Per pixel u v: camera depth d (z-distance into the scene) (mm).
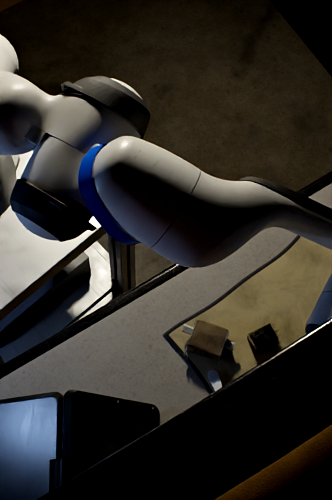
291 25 2556
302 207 1159
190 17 2565
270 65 2515
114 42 2534
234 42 2538
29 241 1700
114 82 1185
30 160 1188
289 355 908
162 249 1123
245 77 2500
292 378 900
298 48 2535
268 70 2509
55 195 1150
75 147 1159
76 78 2494
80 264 2051
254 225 1130
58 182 1152
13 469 1308
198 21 2560
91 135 1161
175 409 1411
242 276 1484
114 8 2572
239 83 2494
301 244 1501
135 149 1102
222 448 876
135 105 1181
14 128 1172
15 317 2007
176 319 1459
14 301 1674
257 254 1497
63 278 2039
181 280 1481
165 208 1092
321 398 893
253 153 2423
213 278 1483
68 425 1277
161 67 2508
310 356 907
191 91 2483
